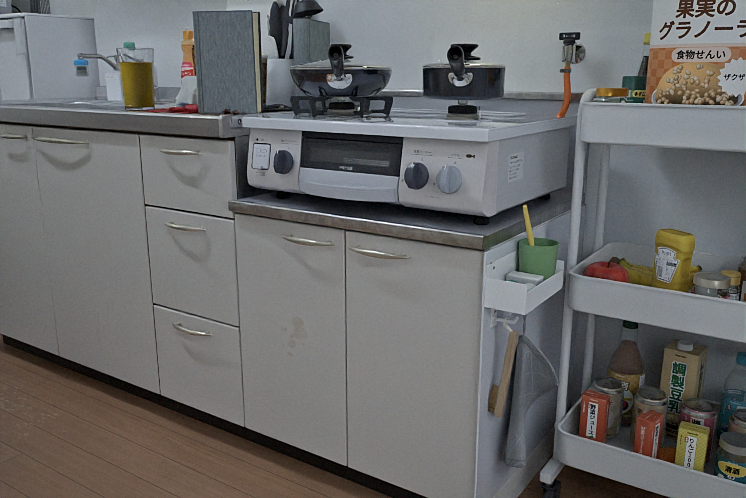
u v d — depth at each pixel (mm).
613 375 1513
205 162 1513
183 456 1653
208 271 1581
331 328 1405
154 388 1794
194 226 1576
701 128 1116
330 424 1463
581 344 1679
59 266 1929
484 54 1666
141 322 1766
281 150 1380
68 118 1737
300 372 1481
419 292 1266
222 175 1492
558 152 1450
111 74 2285
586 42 1527
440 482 1329
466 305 1216
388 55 1815
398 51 1796
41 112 1798
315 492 1512
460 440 1283
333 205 1431
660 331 1566
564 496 1499
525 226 1308
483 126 1186
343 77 1364
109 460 1635
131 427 1787
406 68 1793
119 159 1680
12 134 1925
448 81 1269
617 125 1189
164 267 1668
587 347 1546
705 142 1117
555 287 1257
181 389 1730
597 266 1309
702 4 1105
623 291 1242
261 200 1486
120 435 1748
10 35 2348
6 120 1900
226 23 1512
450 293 1229
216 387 1651
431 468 1335
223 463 1623
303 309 1438
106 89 2464
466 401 1257
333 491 1516
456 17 1687
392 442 1377
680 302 1190
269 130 1426
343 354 1402
